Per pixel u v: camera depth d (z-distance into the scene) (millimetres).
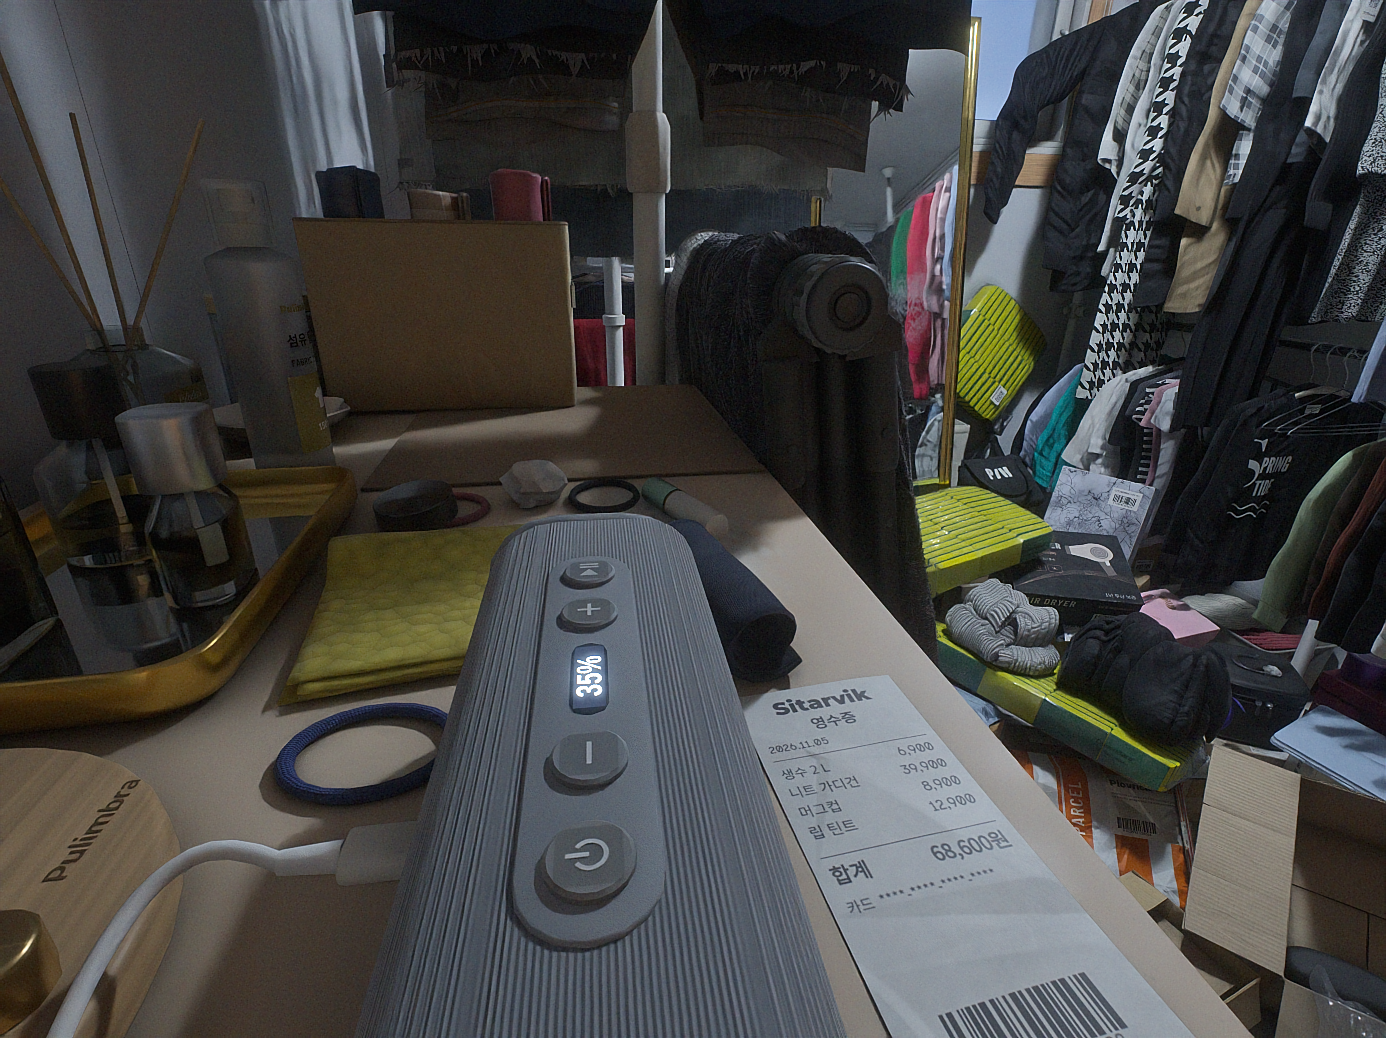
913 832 178
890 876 166
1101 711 1418
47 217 443
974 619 1575
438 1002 75
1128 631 1409
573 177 733
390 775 195
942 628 1675
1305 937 1222
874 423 440
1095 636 1452
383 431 526
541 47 465
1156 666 1331
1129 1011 136
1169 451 1918
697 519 340
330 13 1037
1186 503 1749
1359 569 1375
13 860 147
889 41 480
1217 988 1104
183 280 597
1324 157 1393
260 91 775
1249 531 1769
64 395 274
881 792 191
